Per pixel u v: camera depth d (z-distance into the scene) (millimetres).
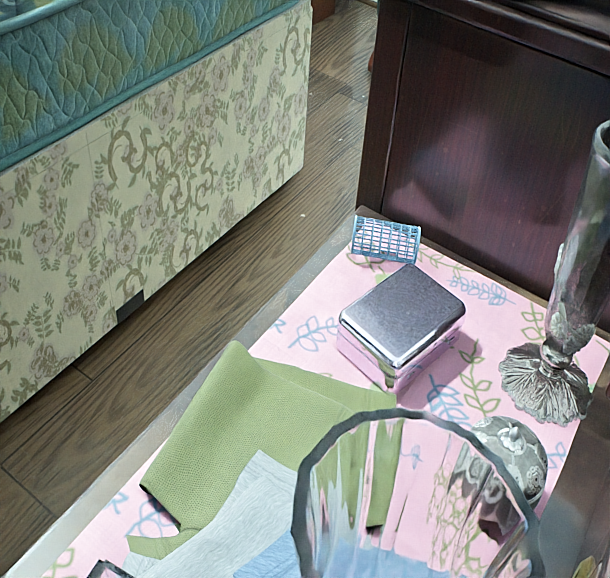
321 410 452
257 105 1384
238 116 1342
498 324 541
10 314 1033
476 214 569
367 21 2370
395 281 517
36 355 1115
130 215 1180
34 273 1042
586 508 437
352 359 498
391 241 601
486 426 410
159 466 413
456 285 568
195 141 1256
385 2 526
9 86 888
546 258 550
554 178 513
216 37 1207
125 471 429
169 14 1079
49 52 920
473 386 496
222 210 1422
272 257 1502
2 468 1105
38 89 927
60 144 989
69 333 1163
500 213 555
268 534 385
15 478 1095
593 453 466
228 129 1330
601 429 480
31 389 1135
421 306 501
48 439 1148
